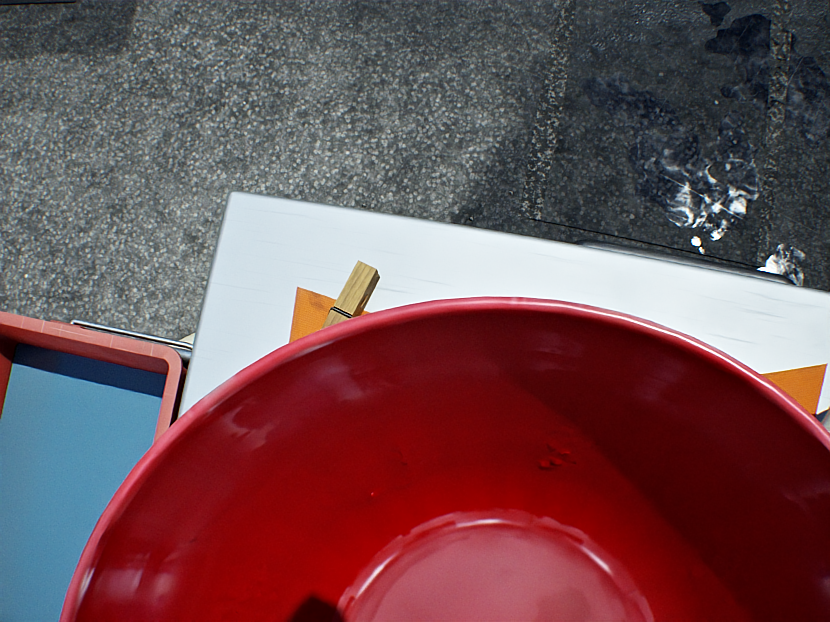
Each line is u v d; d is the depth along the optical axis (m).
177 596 0.311
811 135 1.355
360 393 0.308
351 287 0.407
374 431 0.337
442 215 1.394
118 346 0.668
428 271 0.422
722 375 0.256
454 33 1.453
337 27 1.478
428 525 0.390
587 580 0.381
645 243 1.352
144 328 1.412
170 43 1.509
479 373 0.310
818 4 1.398
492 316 0.266
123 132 1.485
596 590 0.380
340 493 0.360
